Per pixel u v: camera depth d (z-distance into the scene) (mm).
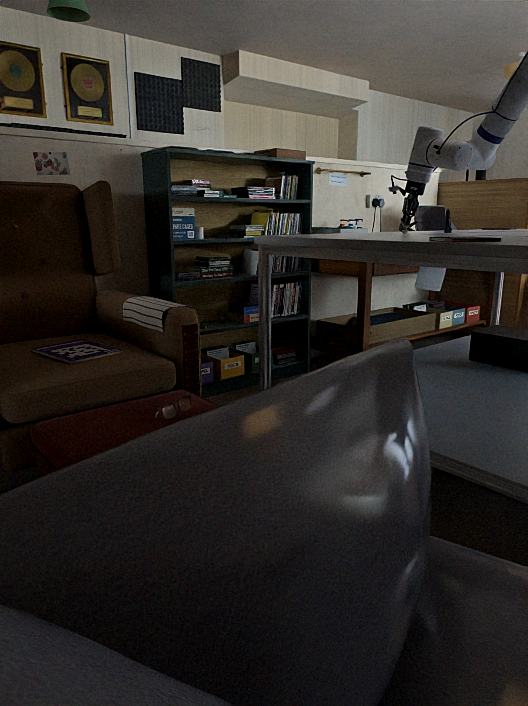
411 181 2062
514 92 1785
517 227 3646
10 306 2002
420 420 642
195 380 1823
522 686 459
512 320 3775
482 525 1584
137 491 350
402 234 2110
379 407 572
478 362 2500
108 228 2091
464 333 4223
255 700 321
